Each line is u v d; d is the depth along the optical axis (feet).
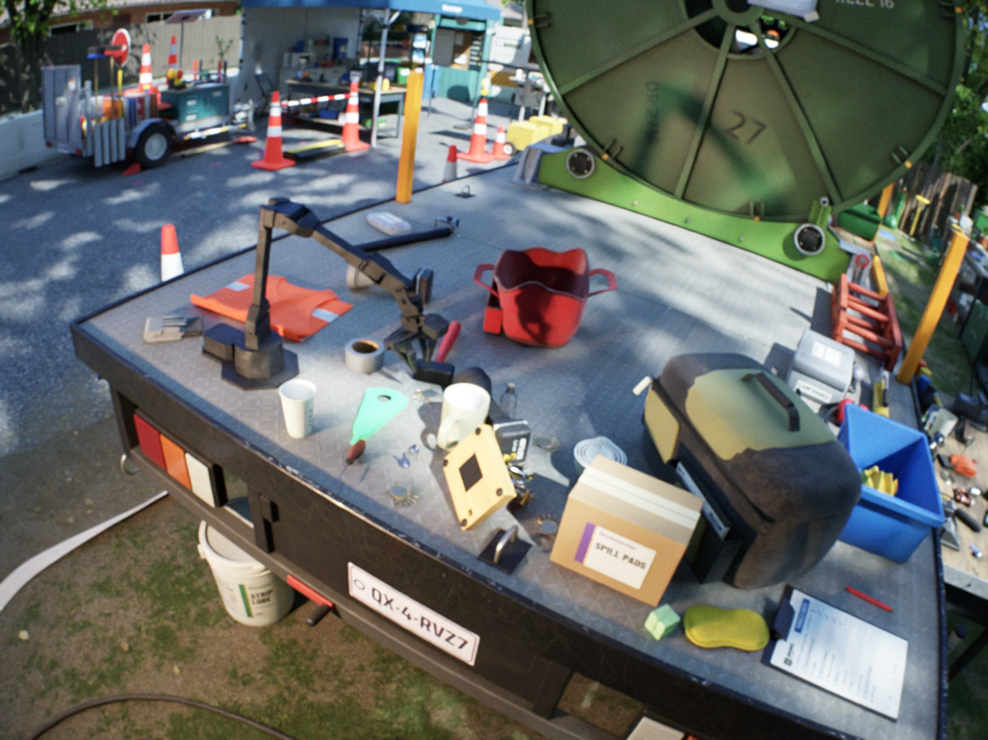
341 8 32.282
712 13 8.469
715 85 9.033
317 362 5.254
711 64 9.044
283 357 4.999
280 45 29.782
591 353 6.040
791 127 8.856
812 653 3.241
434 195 9.783
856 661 3.181
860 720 2.823
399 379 5.210
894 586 3.774
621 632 3.342
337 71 31.889
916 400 6.241
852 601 3.642
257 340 4.753
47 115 18.925
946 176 29.875
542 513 4.107
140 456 5.921
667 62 9.394
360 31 34.441
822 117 8.506
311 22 30.869
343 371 5.194
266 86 30.419
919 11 6.788
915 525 3.770
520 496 4.047
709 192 10.081
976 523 5.233
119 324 5.327
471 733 5.728
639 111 10.044
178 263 8.504
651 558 3.364
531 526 3.992
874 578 3.838
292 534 4.958
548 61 10.396
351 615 4.878
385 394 4.915
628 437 4.959
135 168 20.279
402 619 4.678
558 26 9.986
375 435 4.550
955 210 30.891
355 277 6.361
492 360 5.671
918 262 26.655
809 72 8.276
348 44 32.759
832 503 3.313
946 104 7.108
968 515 5.331
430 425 4.745
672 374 4.284
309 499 4.019
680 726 3.677
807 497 3.252
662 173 10.354
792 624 3.437
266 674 5.870
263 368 4.849
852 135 8.370
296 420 4.286
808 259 9.369
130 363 4.760
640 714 3.811
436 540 3.778
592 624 3.373
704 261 9.004
